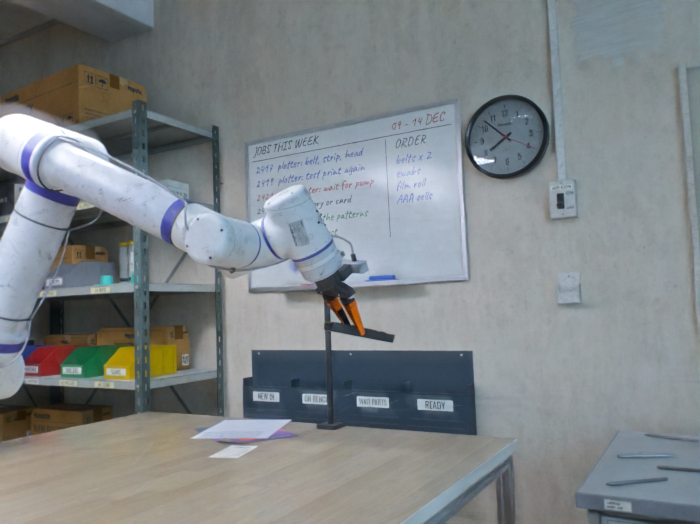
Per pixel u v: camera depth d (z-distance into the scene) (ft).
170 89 9.560
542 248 6.641
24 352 9.169
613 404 6.223
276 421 6.253
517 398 6.703
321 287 4.480
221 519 3.356
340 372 7.806
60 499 3.831
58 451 5.215
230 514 3.433
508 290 6.804
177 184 8.640
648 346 6.089
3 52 11.858
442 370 7.130
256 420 6.342
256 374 8.467
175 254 9.350
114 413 9.863
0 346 5.085
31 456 5.061
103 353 8.324
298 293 8.196
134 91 9.096
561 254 6.540
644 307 6.122
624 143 6.281
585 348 6.379
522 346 6.701
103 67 10.374
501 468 4.815
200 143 9.031
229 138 8.917
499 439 5.079
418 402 7.041
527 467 6.617
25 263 5.013
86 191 4.266
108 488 4.039
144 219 4.097
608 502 4.037
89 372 8.110
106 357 8.363
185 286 8.141
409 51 7.539
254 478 4.156
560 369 6.493
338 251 4.442
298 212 4.212
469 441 5.045
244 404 8.290
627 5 6.325
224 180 8.929
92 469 4.557
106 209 4.265
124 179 4.203
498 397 6.806
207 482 4.099
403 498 3.610
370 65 7.803
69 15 9.280
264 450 4.980
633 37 6.281
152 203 4.076
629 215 6.227
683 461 4.825
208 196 9.069
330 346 5.867
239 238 3.990
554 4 6.631
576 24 6.568
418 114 7.393
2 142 4.449
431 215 7.251
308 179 8.144
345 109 7.959
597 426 6.289
